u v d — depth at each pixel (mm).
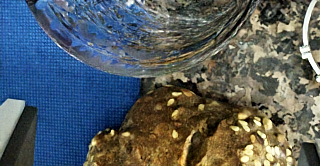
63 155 385
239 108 350
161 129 346
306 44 344
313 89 354
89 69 374
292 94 356
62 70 378
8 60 384
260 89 359
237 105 351
